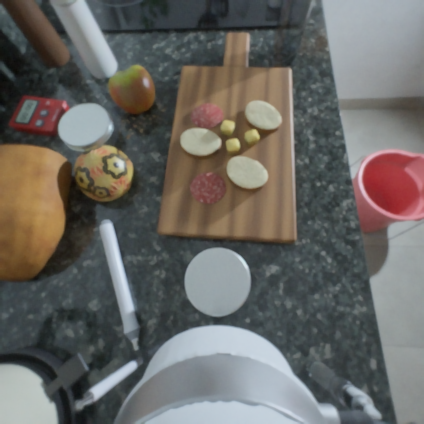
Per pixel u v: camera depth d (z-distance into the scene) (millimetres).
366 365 309
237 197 368
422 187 1096
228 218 358
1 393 249
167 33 510
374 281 1200
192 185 374
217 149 383
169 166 389
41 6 550
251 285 344
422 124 1469
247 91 431
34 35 435
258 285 344
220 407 59
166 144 424
